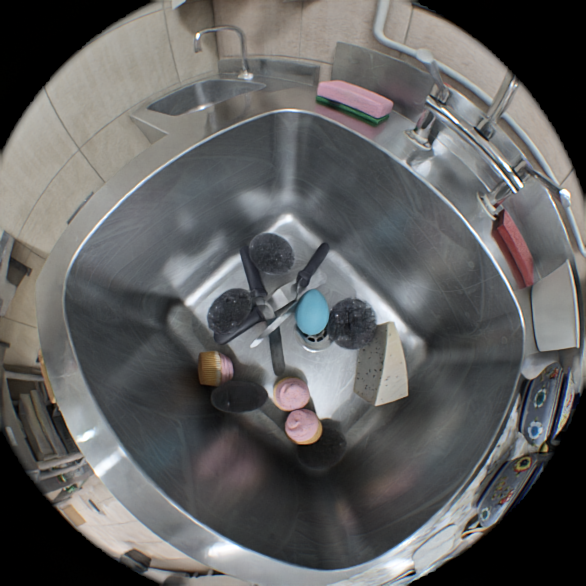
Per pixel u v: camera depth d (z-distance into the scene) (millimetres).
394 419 263
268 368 333
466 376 187
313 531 104
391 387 238
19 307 232
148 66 187
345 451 274
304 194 342
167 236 229
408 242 236
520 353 104
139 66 164
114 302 197
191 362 310
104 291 178
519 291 121
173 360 265
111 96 190
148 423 123
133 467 72
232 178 242
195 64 290
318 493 196
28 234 204
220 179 228
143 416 125
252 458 205
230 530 67
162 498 65
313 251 401
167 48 162
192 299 361
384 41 91
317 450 253
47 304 103
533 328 106
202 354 286
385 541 55
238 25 155
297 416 260
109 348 147
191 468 116
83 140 229
